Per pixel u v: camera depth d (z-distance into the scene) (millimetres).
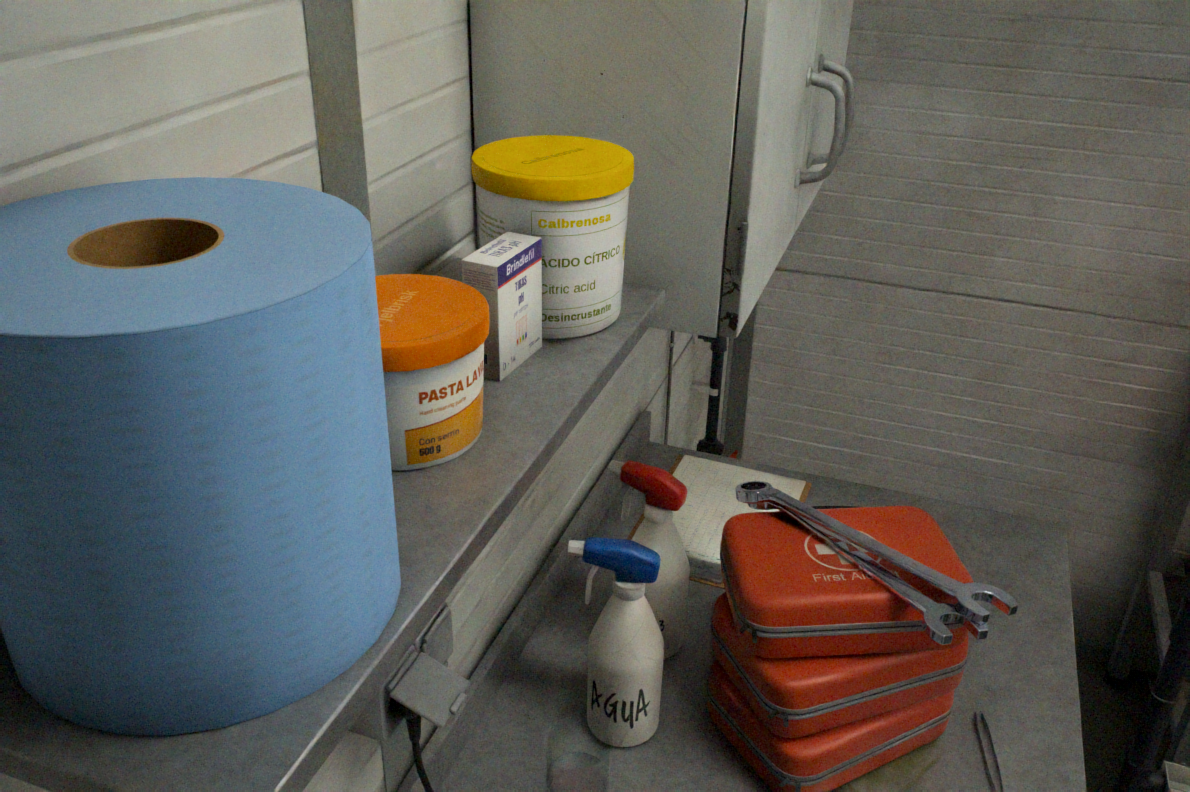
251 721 478
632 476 1261
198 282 420
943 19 2100
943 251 2306
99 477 402
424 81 881
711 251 952
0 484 412
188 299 405
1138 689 2542
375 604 517
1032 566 1535
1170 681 1802
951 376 2428
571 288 819
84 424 391
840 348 2490
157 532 418
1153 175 2097
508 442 699
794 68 1020
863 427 2562
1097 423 2360
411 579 570
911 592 1066
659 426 1969
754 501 1221
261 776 450
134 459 401
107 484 404
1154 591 2321
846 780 1159
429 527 613
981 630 1009
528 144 854
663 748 1215
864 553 1132
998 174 2196
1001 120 2147
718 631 1201
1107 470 2401
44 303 399
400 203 880
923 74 2158
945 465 2533
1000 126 2153
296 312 414
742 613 1103
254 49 666
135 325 383
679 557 1287
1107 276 2212
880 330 2436
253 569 444
